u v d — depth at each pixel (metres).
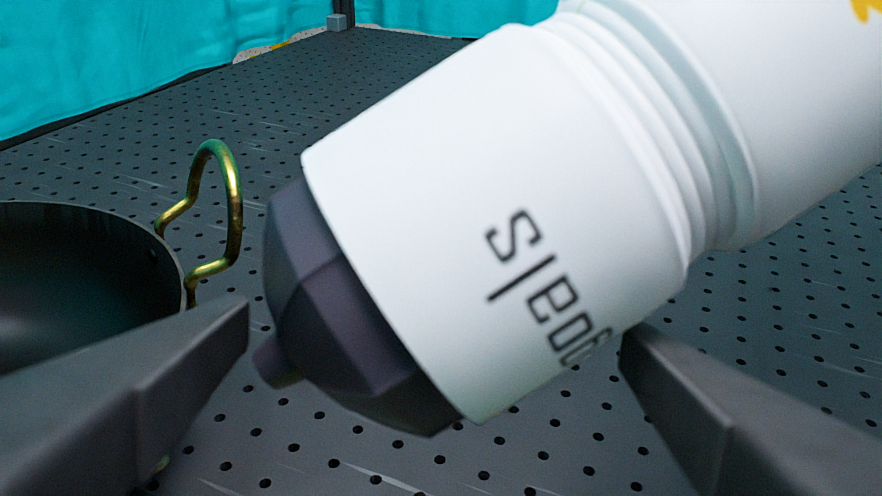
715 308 0.451
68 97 0.727
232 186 0.301
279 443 0.333
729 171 0.097
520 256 0.091
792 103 0.092
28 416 0.065
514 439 0.341
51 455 0.060
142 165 0.626
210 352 0.100
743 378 0.094
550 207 0.091
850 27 0.091
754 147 0.093
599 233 0.092
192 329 0.098
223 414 0.349
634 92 0.095
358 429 0.347
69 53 0.713
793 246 0.532
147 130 0.707
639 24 0.096
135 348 0.088
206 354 0.098
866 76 0.093
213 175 0.611
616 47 0.097
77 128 0.706
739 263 0.505
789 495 0.065
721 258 0.511
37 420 0.064
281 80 0.883
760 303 0.458
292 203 0.105
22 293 0.398
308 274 0.095
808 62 0.091
